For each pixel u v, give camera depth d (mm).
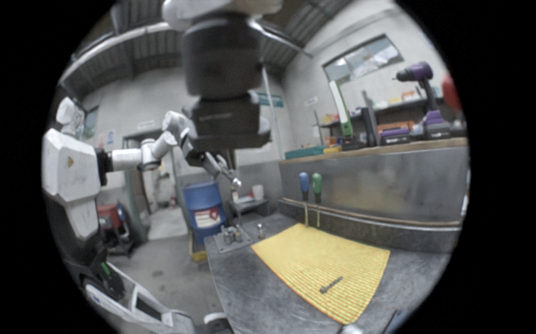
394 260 113
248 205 1739
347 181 356
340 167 377
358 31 754
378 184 252
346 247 268
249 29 59
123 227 1281
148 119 1665
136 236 1408
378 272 119
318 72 2024
